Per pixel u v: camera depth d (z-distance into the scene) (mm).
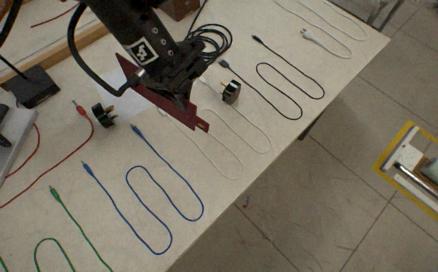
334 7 800
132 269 474
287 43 729
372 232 1227
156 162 566
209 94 647
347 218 1252
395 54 1726
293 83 664
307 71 686
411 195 1308
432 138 1453
